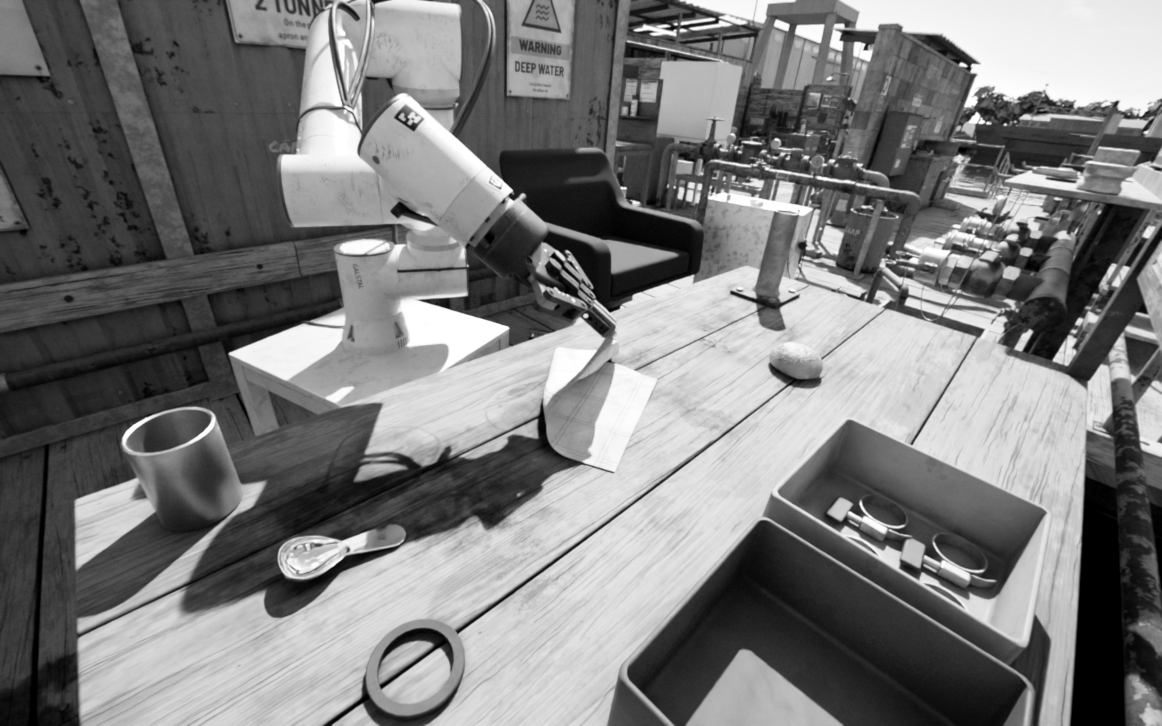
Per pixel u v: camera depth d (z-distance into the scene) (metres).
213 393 2.015
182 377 1.912
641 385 0.624
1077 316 1.098
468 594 0.354
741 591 0.365
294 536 0.389
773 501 0.371
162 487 0.358
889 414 0.607
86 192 1.515
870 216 4.031
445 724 0.278
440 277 0.968
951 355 0.777
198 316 1.864
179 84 1.559
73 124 1.426
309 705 0.281
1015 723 0.237
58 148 1.432
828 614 0.330
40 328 1.564
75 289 1.545
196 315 1.858
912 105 7.204
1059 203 7.621
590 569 0.381
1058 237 1.473
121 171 1.555
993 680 0.261
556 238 1.802
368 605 0.341
